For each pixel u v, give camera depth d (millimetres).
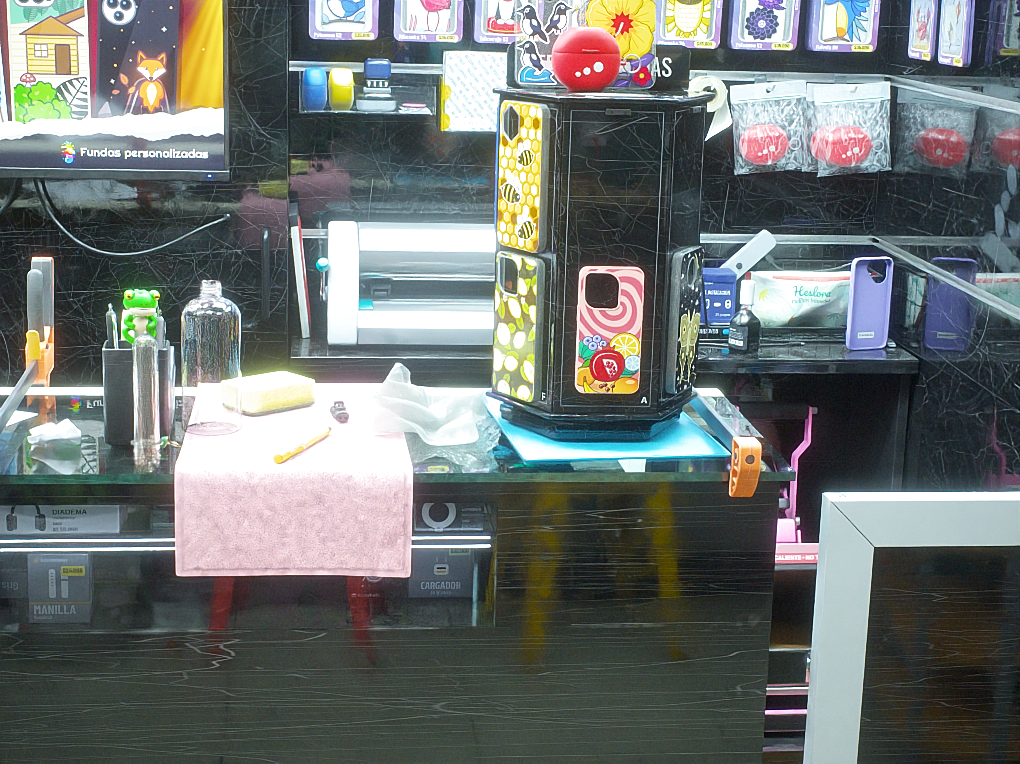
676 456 1927
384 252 3041
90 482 1808
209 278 2944
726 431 1928
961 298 2837
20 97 2768
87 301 2930
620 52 1940
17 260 2903
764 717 1964
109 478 1809
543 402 1954
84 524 1860
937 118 2946
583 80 1929
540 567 1895
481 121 3092
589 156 1884
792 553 2892
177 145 2817
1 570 1945
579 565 1900
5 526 1851
